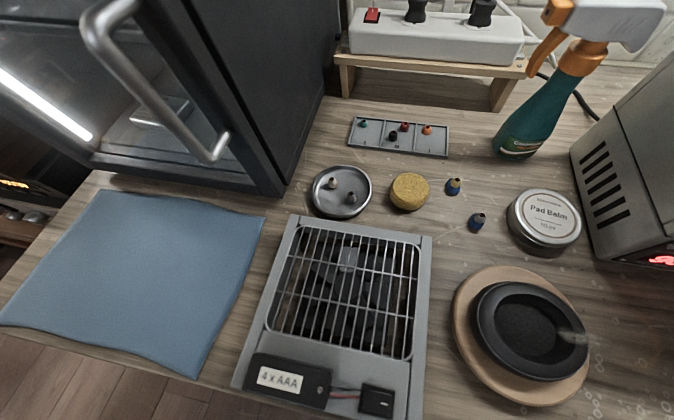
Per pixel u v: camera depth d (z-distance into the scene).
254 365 0.202
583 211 0.315
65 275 0.299
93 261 0.306
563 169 0.346
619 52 0.433
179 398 0.953
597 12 0.200
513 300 0.241
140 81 0.136
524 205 0.295
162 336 0.263
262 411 0.925
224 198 0.343
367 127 0.392
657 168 0.229
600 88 0.419
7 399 0.970
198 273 0.294
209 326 0.266
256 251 0.305
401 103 0.419
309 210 0.330
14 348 1.054
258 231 0.316
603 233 0.274
